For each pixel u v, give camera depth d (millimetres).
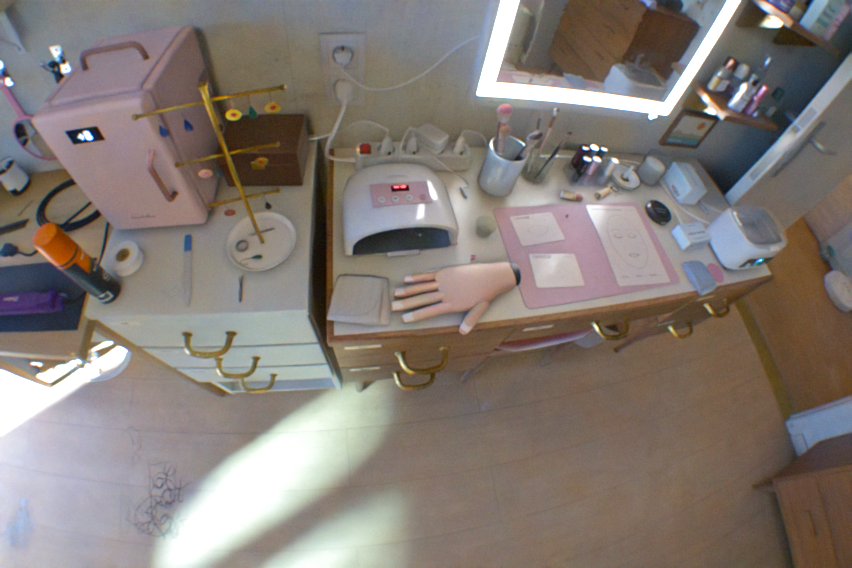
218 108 659
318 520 931
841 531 593
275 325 566
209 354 541
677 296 662
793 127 648
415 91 708
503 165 681
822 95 561
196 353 538
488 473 1072
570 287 642
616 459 1119
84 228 584
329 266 614
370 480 1025
